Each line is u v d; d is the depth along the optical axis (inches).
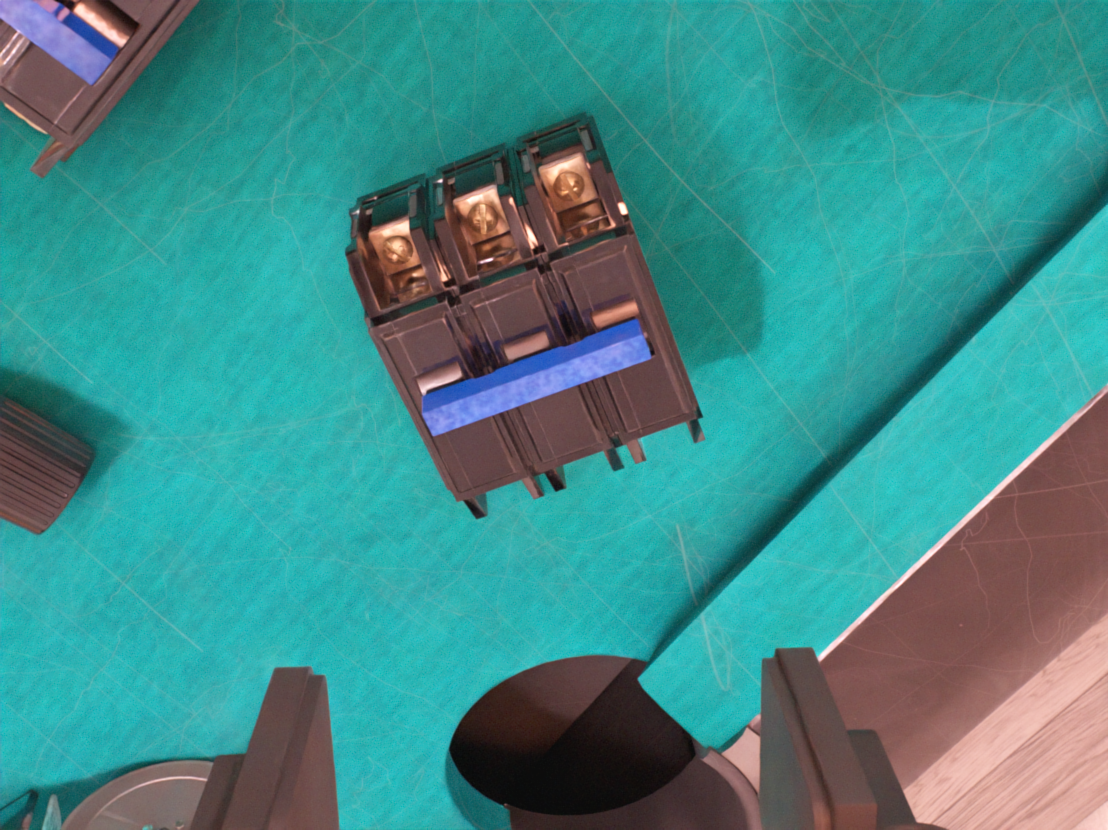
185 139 15.83
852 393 18.27
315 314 17.04
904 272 17.44
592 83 15.89
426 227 14.83
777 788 7.75
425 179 16.07
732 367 17.92
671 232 16.89
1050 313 16.09
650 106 16.08
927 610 18.17
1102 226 15.64
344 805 21.17
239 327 17.04
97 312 16.79
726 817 21.04
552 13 15.46
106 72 12.88
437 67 15.65
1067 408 16.76
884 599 18.03
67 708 19.77
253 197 16.23
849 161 16.64
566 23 15.53
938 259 17.39
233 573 18.87
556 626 19.81
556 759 27.06
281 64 15.50
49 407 17.38
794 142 16.46
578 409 15.09
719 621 18.01
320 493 18.35
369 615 19.42
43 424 16.86
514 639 19.86
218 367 17.29
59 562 18.54
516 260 14.47
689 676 18.39
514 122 16.04
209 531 18.50
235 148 15.92
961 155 16.73
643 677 18.49
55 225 16.21
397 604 19.37
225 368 17.31
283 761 7.11
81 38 12.22
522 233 14.42
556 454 15.36
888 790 7.26
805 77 16.07
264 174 16.10
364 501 18.47
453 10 15.36
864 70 16.10
